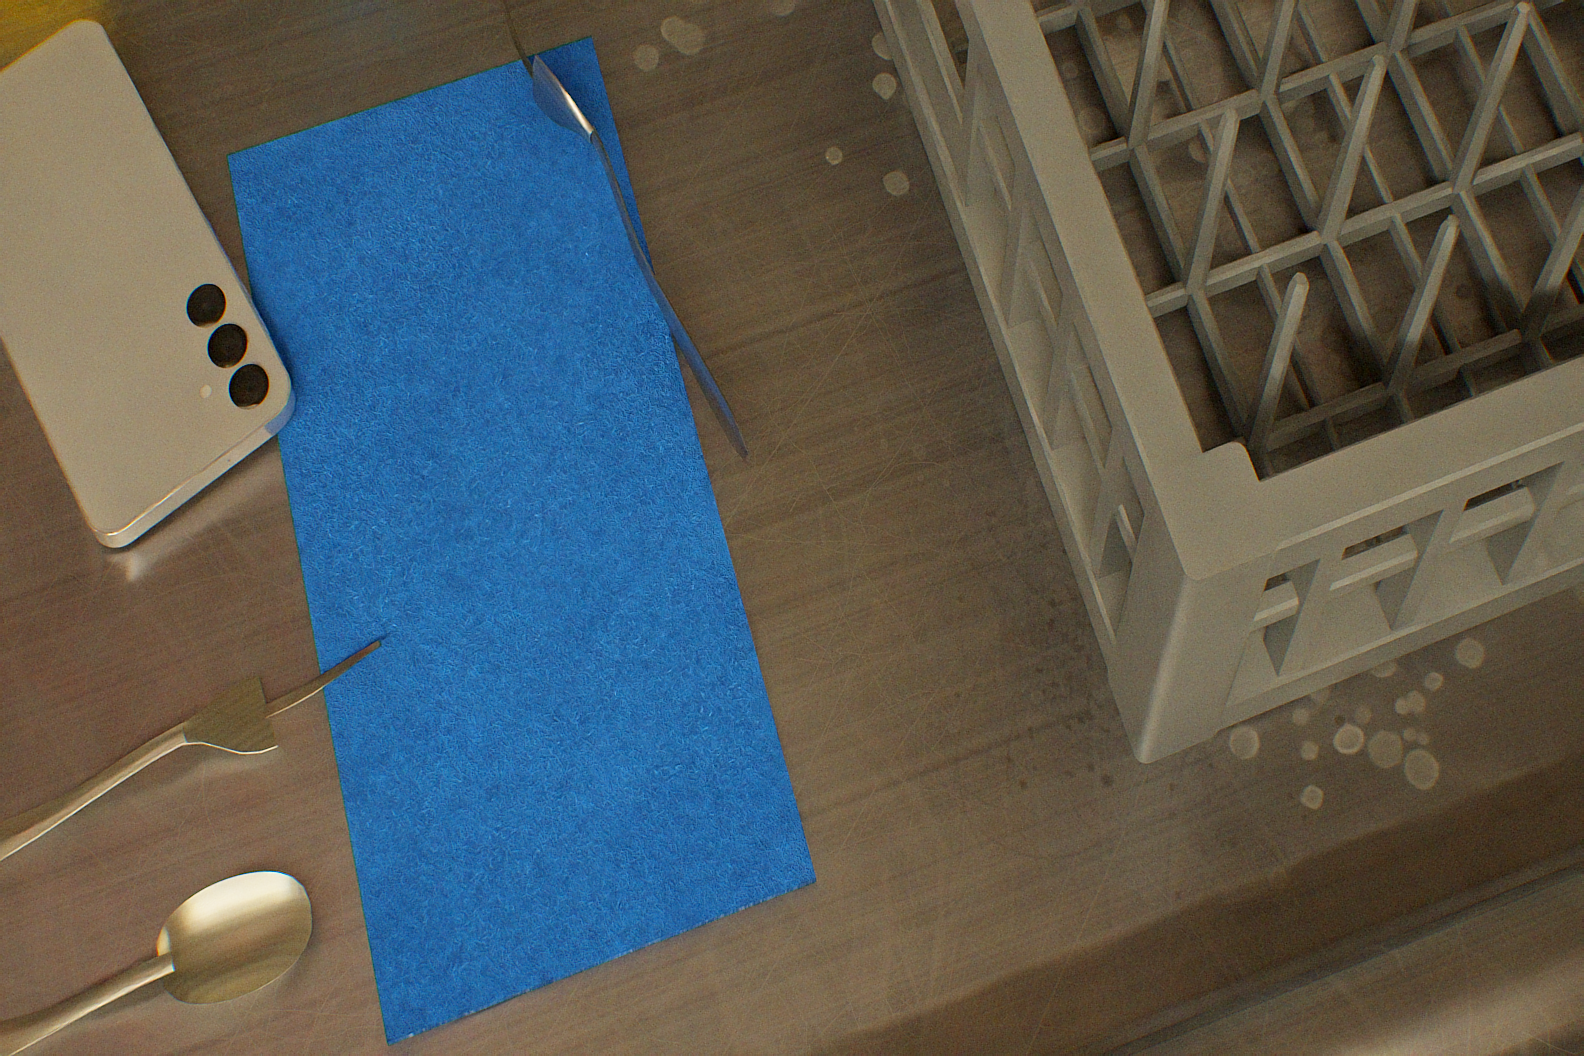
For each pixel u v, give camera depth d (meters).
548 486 0.718
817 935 0.661
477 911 0.662
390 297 0.748
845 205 0.763
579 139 0.772
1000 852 0.670
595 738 0.684
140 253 0.747
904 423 0.729
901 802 0.677
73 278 0.745
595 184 0.764
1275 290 0.731
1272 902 0.662
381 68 0.789
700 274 0.753
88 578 0.712
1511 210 0.756
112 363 0.731
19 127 0.770
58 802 0.678
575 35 0.793
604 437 0.725
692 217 0.762
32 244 0.751
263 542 0.716
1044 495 0.717
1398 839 0.669
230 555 0.714
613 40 0.792
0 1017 0.656
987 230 0.738
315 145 0.773
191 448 0.717
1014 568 0.707
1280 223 0.756
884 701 0.690
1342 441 0.723
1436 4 0.783
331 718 0.688
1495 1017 0.580
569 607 0.701
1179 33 0.789
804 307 0.747
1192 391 0.731
